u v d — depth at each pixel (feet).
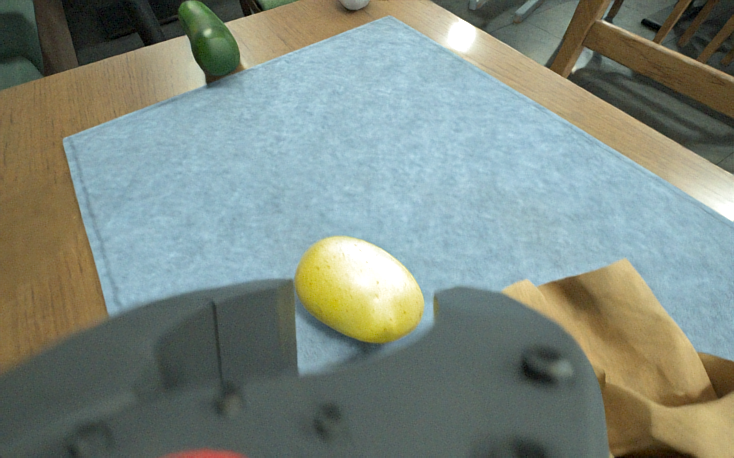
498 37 5.955
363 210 0.850
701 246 0.764
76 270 0.785
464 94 1.104
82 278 0.773
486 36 1.317
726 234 0.780
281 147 0.988
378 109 1.074
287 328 0.360
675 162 0.918
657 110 4.732
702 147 4.304
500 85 1.125
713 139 4.379
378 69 1.200
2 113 1.132
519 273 0.740
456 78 1.155
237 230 0.827
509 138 0.981
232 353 0.264
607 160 0.921
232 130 1.038
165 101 1.131
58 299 0.746
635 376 0.532
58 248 0.821
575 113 1.044
